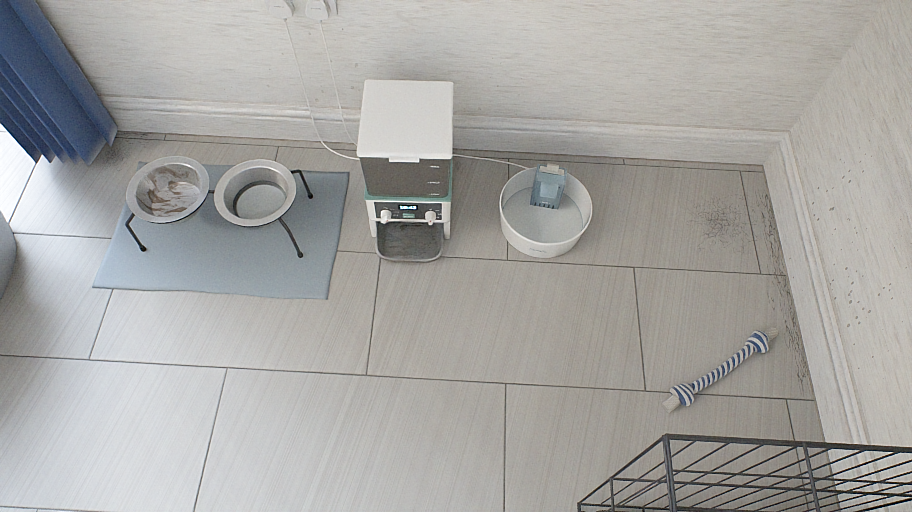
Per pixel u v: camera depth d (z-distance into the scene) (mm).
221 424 1330
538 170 1548
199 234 1546
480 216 1590
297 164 1655
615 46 1381
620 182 1648
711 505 1273
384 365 1399
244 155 1665
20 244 1525
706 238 1572
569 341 1435
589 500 1273
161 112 1623
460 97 1542
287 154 1669
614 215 1598
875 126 1254
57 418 1330
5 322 1429
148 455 1298
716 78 1447
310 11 1302
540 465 1303
